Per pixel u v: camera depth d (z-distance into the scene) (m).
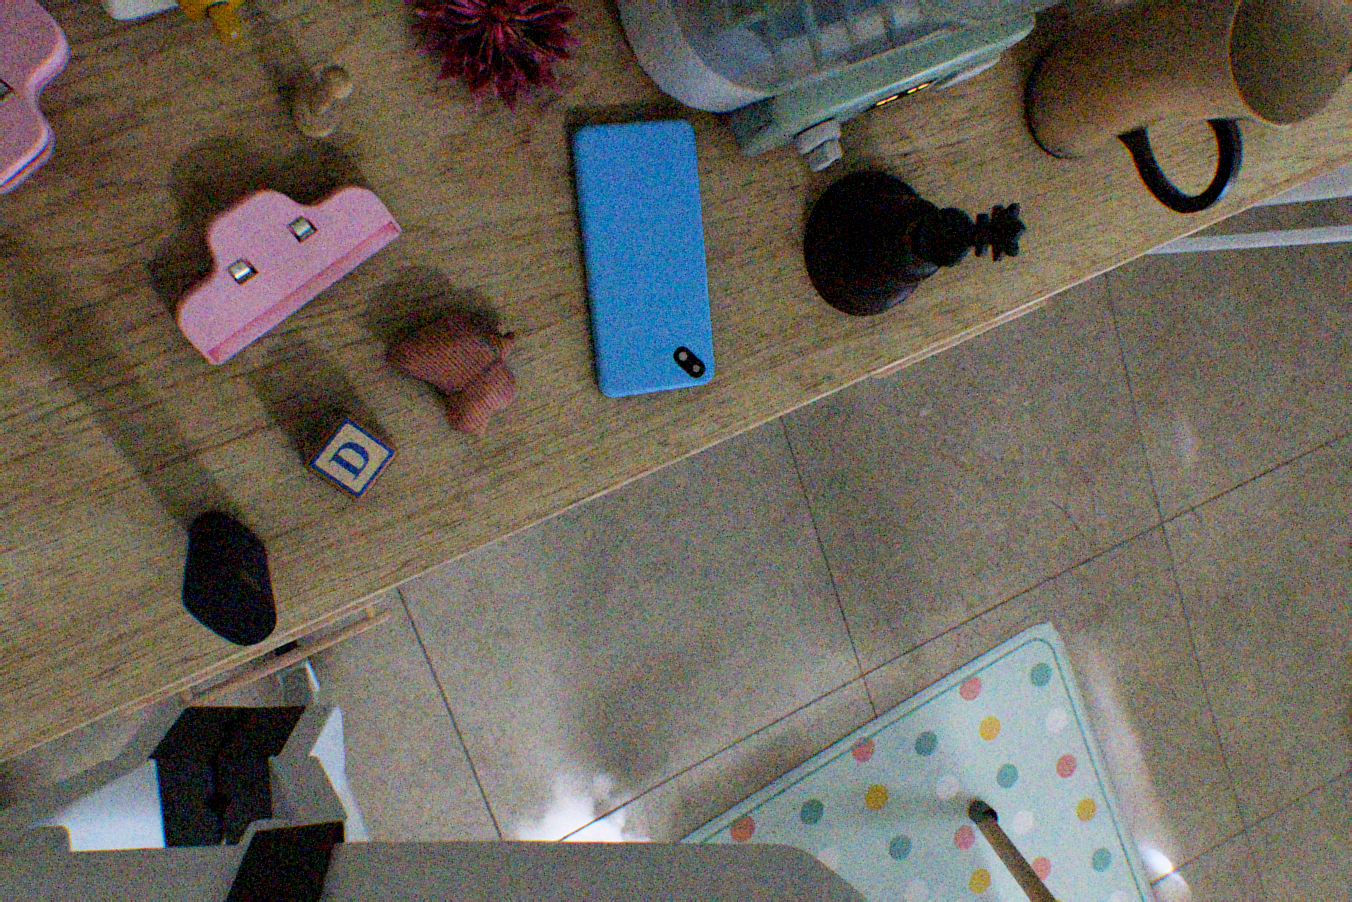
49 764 1.351
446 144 0.581
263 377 0.565
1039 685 1.875
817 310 0.673
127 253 0.538
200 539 0.508
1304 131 0.783
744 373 0.662
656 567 1.595
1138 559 1.914
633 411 0.640
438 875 0.147
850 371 0.688
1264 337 1.936
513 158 0.595
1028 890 1.715
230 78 0.543
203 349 0.541
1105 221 0.739
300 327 0.568
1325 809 2.139
